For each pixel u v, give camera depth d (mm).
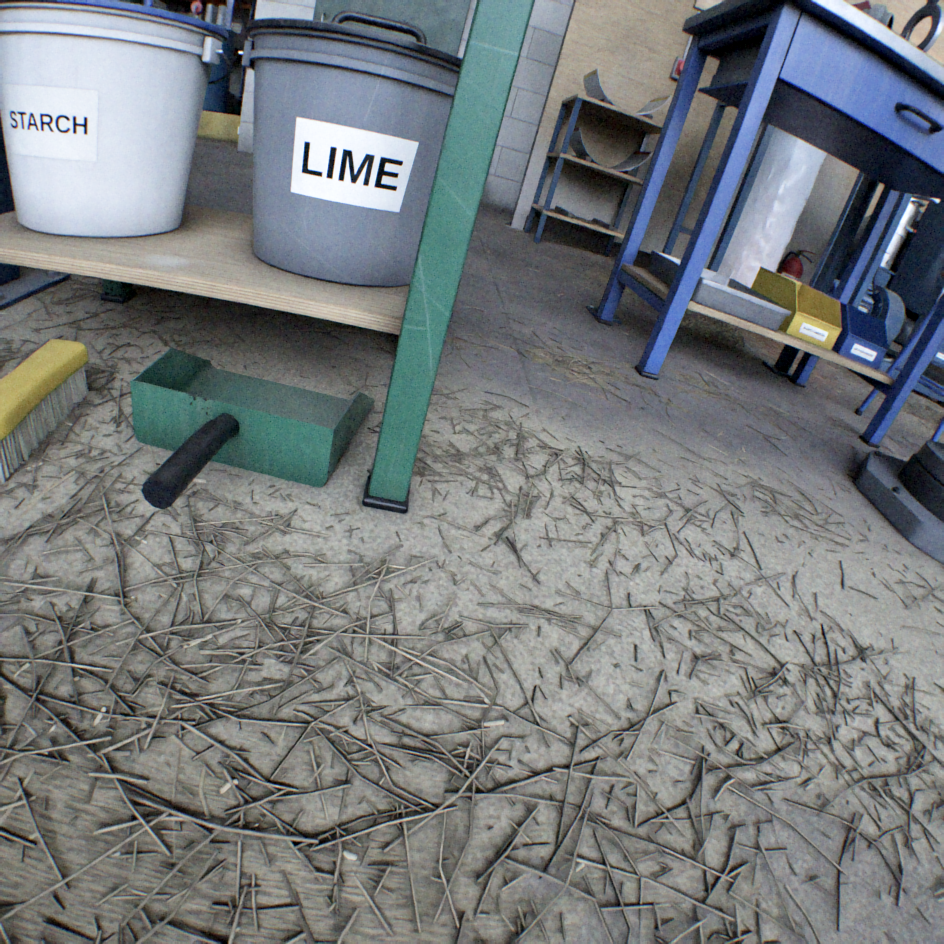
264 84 435
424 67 412
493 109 351
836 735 418
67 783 252
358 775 308
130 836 238
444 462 647
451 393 824
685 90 1161
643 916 269
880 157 1015
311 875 254
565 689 409
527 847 295
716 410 1123
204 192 1924
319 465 533
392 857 274
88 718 288
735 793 355
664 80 2640
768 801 353
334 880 251
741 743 395
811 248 3151
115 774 261
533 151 2884
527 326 1269
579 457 746
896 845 325
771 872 297
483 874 273
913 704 468
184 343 746
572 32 2514
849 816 349
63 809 239
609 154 2886
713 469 844
